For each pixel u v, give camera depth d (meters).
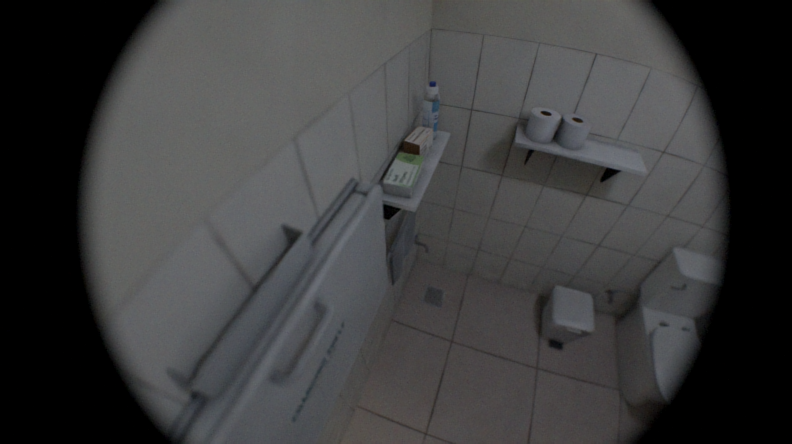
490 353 1.636
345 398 1.189
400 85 0.885
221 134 0.338
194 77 0.281
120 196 0.238
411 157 0.932
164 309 0.311
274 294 0.447
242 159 0.381
